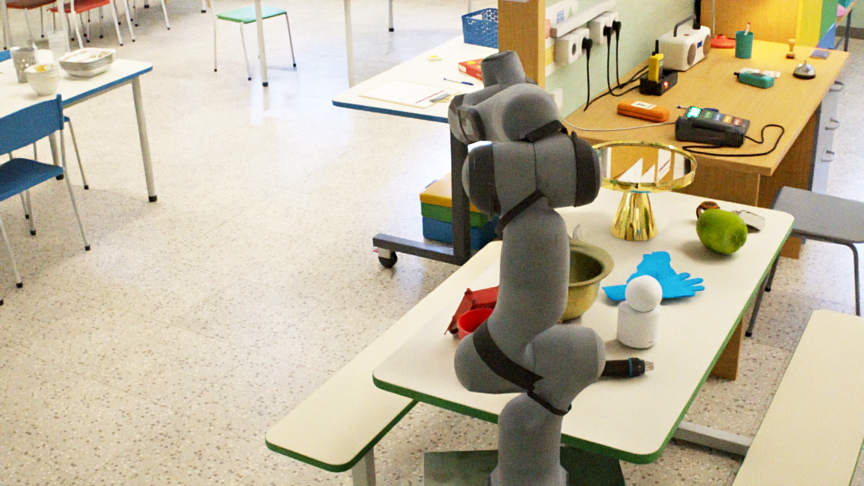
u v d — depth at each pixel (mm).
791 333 3466
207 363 3407
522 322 1631
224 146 5312
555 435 1772
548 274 1575
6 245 3864
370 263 4045
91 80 4245
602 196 2911
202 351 3477
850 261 3936
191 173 4981
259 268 4032
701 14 4336
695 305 2332
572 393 1727
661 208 2825
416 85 3739
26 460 2930
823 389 2474
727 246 2501
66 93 4090
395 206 4540
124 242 4287
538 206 1577
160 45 7307
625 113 3287
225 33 7541
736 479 2181
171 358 3440
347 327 3601
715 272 2474
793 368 2566
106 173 5025
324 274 3971
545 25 3031
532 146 1593
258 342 3523
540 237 1546
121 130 5614
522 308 1615
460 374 1713
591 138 3116
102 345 3525
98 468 2897
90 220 4507
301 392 3240
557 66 3167
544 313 1618
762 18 4210
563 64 3205
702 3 4314
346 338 3534
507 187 1577
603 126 3206
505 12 3009
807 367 2567
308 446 2341
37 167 4072
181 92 6219
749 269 2483
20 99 4047
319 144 5289
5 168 4082
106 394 3246
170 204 4641
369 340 3518
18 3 7308
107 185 4879
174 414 3141
